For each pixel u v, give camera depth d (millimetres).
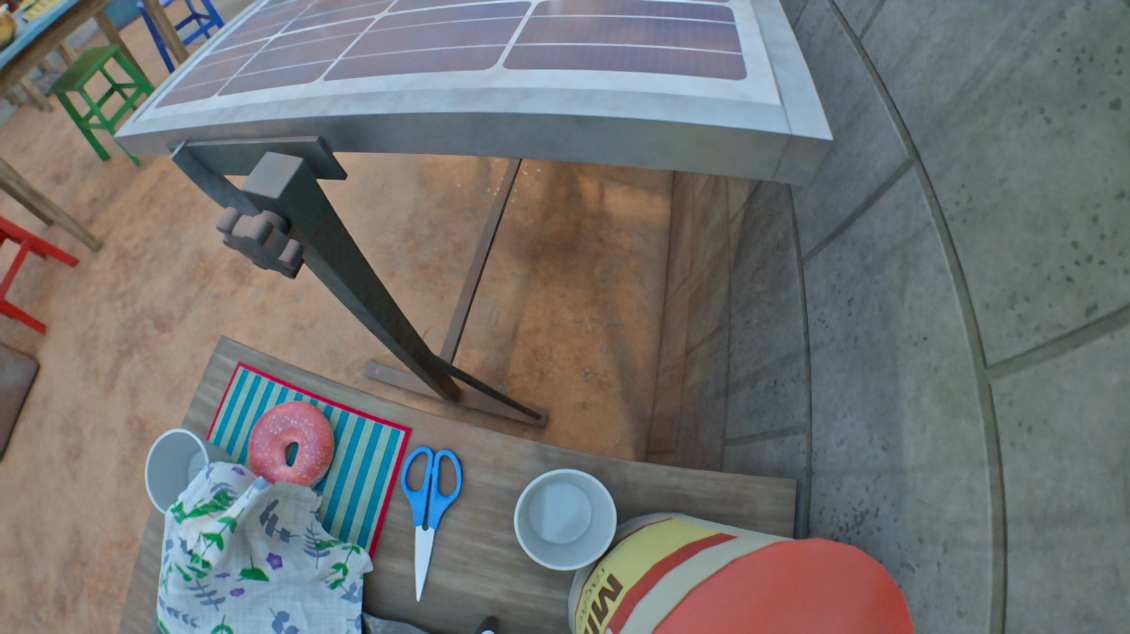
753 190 665
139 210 1113
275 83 277
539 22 259
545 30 251
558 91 204
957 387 202
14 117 1341
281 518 225
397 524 301
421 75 239
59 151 1225
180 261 1036
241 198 346
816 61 495
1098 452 93
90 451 685
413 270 1112
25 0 670
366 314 400
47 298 875
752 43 221
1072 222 136
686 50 221
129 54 1222
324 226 281
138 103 1416
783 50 208
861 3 385
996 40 195
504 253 1167
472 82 226
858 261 353
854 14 401
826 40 469
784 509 328
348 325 1008
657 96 193
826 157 446
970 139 225
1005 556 120
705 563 167
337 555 226
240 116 251
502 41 250
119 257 1007
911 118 297
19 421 646
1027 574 102
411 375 948
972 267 212
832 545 150
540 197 1283
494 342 1029
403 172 1291
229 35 397
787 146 177
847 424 307
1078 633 59
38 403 697
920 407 231
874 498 243
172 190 1173
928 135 274
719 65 210
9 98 1350
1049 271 149
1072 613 68
